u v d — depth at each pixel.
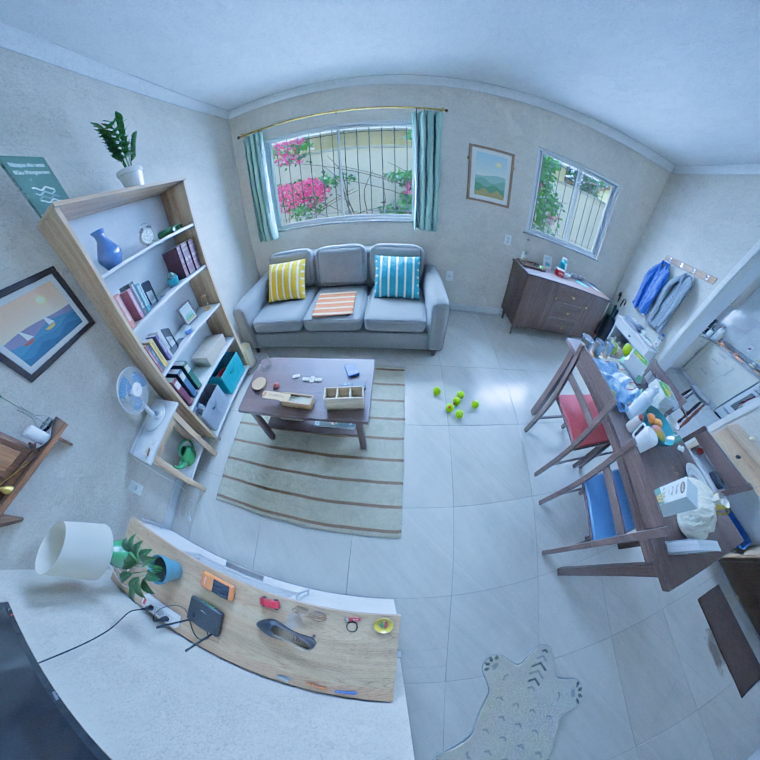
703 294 0.651
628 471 0.542
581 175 1.035
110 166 0.356
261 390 1.348
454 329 2.392
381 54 0.501
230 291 1.913
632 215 1.061
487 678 0.433
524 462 1.393
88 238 0.402
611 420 0.721
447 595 0.864
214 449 1.459
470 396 1.813
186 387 1.213
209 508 1.187
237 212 1.652
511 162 1.196
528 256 1.940
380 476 1.417
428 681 0.477
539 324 2.140
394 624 0.501
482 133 1.049
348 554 1.081
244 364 1.989
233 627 0.419
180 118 0.546
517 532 1.067
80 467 0.456
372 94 0.881
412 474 1.423
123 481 0.712
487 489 1.304
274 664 0.343
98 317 0.579
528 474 1.327
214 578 0.536
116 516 0.592
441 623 0.737
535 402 1.732
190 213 0.885
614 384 0.793
